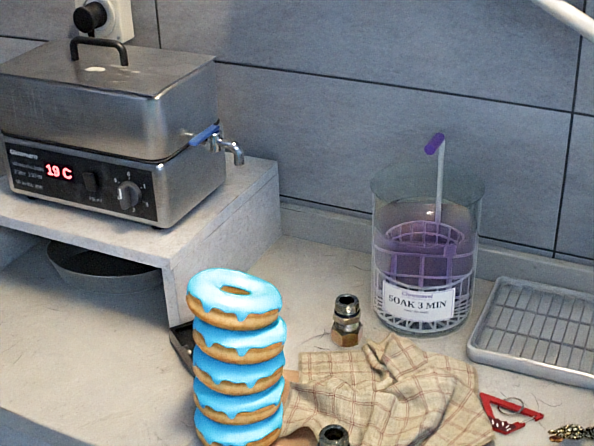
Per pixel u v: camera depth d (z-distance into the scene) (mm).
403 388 915
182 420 937
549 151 1044
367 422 897
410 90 1093
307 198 1251
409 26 1051
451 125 1089
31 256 1253
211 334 824
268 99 1199
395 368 956
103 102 985
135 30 1248
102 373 1012
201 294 813
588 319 1060
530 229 1107
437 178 1060
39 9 1314
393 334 1015
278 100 1193
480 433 879
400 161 1150
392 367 958
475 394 930
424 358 971
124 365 1024
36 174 1098
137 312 1120
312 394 933
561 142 1031
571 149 1029
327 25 1102
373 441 876
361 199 1208
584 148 1021
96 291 1160
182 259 1028
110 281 1138
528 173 1071
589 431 885
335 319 1028
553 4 719
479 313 1089
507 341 1030
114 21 1206
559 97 1005
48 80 1014
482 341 1032
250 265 1203
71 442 926
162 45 1239
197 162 1064
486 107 1055
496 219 1124
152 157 994
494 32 1004
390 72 1093
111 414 948
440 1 1017
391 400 909
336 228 1227
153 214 1033
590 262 1089
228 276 865
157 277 1159
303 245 1252
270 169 1201
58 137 1047
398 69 1086
